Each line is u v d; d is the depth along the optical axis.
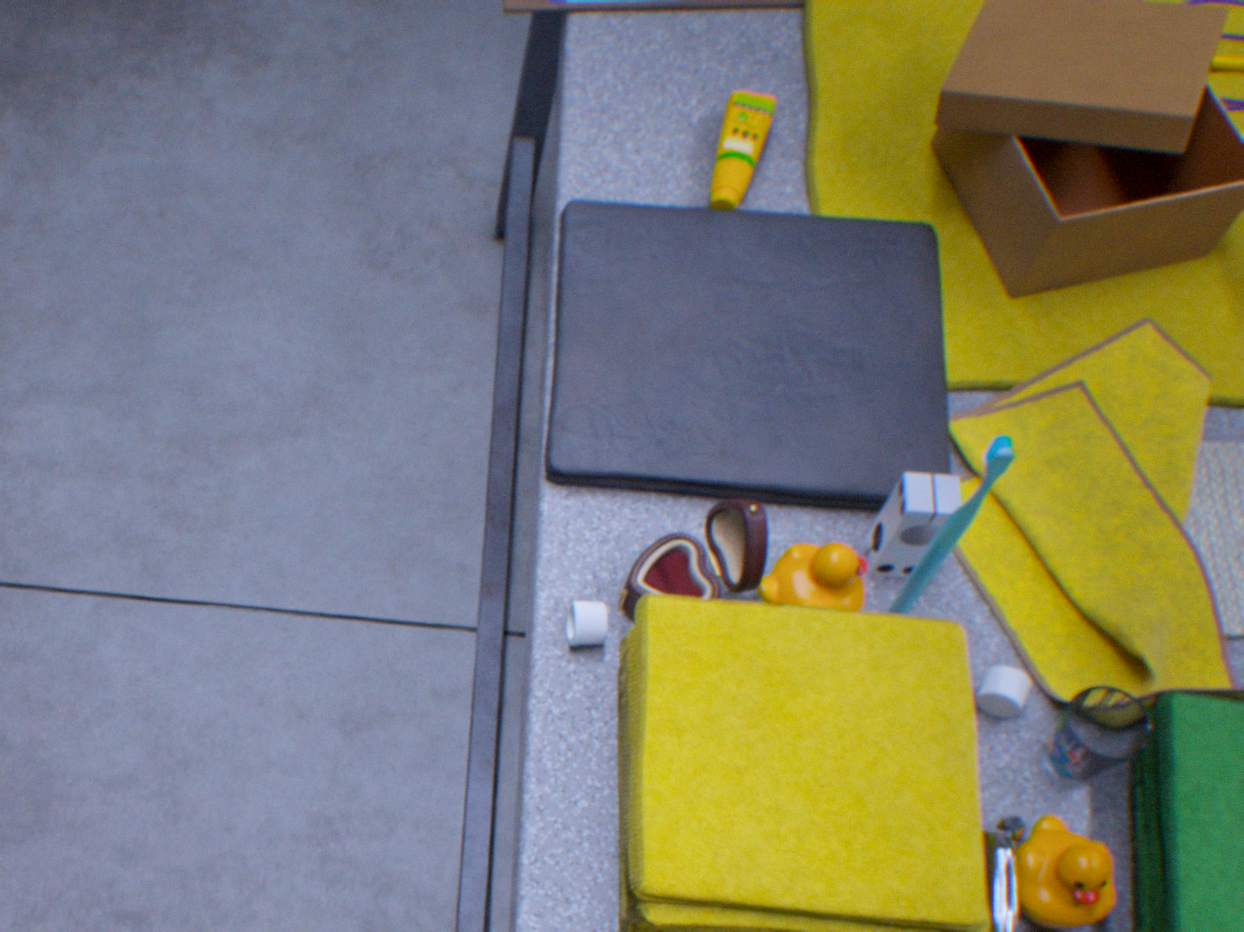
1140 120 1.096
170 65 2.517
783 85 1.273
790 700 0.981
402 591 2.143
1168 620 1.063
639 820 0.955
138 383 2.284
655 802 0.958
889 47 1.281
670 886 0.938
